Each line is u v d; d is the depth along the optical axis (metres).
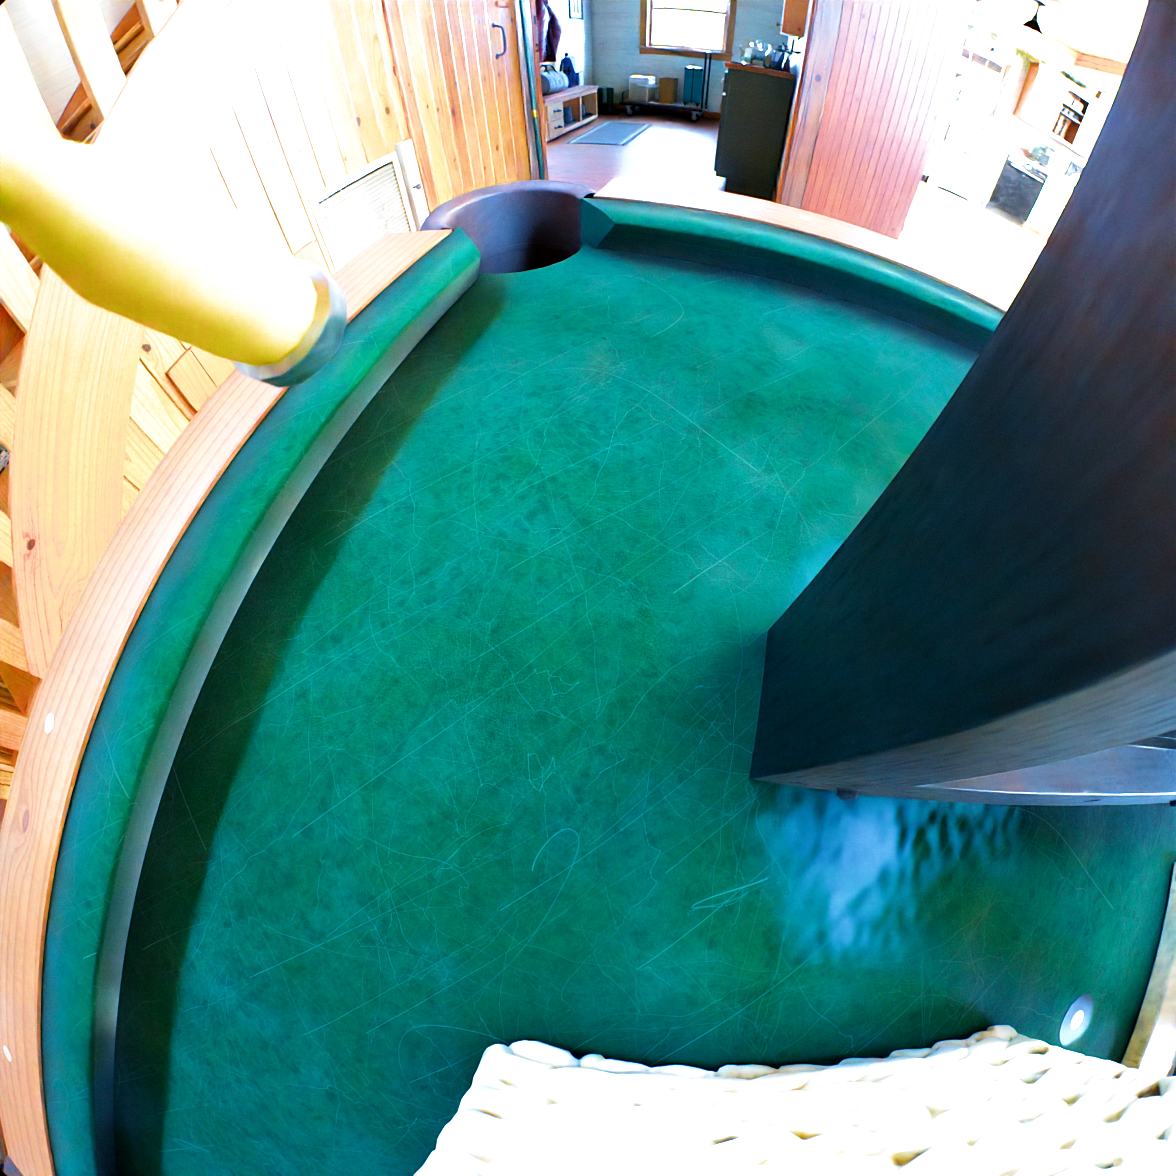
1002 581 0.054
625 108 4.071
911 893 0.140
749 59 1.722
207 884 0.142
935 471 0.078
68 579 0.627
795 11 1.096
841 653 0.113
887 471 0.234
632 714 0.180
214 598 0.166
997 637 0.054
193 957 0.123
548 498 0.227
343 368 0.222
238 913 0.138
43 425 0.484
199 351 0.824
